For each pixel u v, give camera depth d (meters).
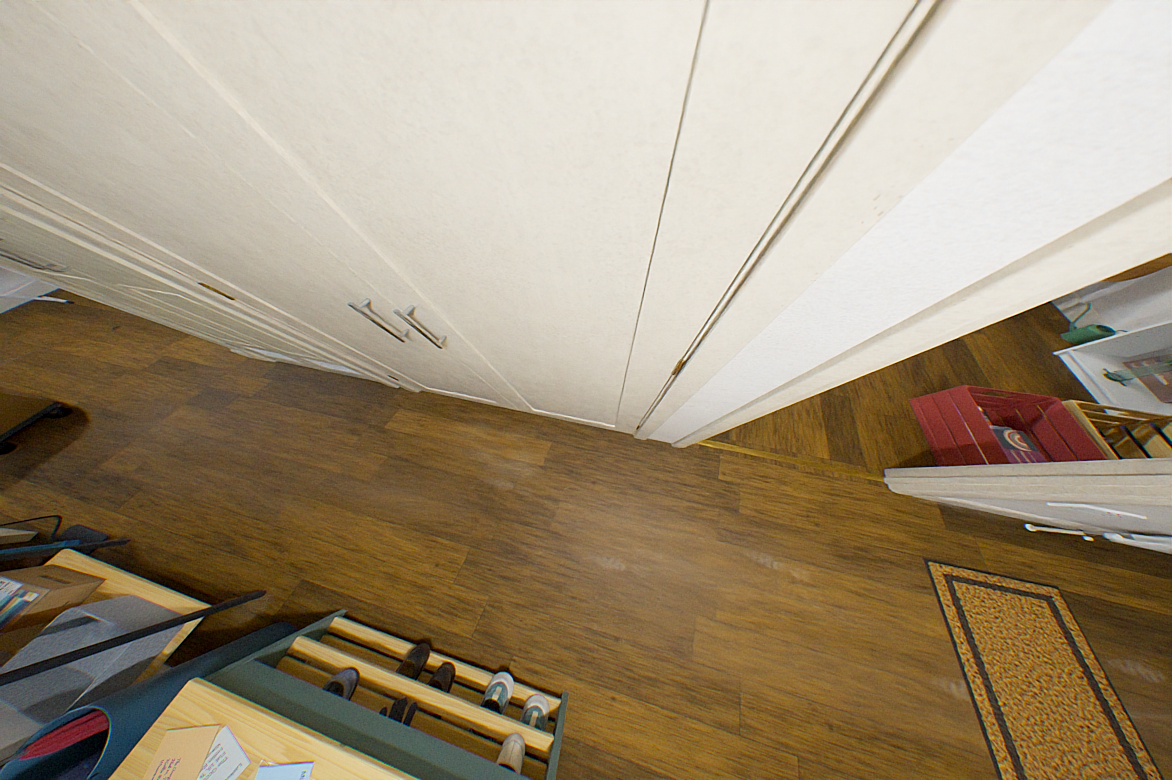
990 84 0.146
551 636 0.994
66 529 1.243
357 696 0.802
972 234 0.226
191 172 0.363
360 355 1.135
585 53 0.185
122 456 1.443
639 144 0.227
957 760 0.813
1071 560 1.085
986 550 1.111
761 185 0.229
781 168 0.215
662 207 0.273
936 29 0.135
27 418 1.483
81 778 0.583
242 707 0.635
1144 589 1.028
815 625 0.993
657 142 0.223
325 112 0.259
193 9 0.210
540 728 0.793
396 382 1.464
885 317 0.327
